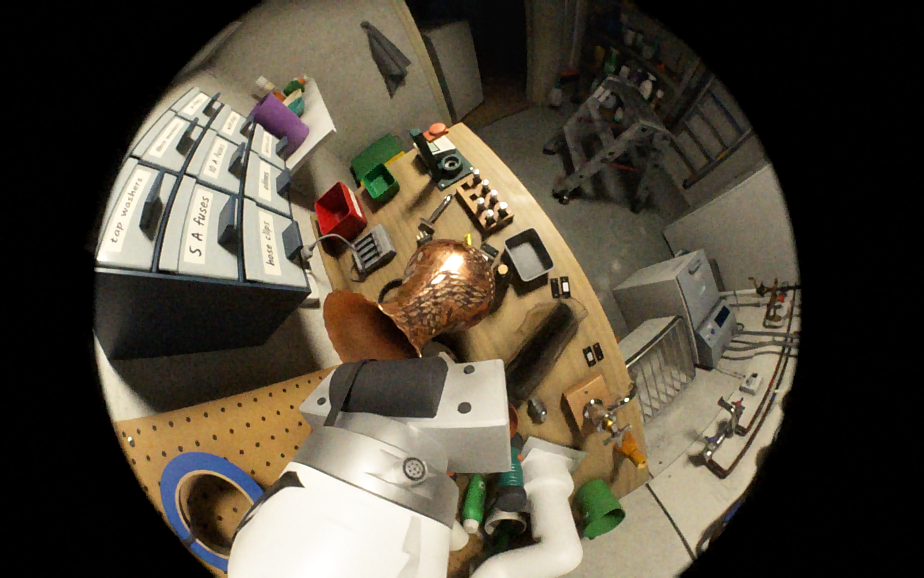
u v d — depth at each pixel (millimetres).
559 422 381
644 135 435
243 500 78
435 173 423
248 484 77
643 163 978
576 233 1158
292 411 211
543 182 1208
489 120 1299
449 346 430
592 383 342
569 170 1158
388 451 59
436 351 359
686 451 247
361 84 608
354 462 52
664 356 649
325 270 476
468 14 868
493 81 1287
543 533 184
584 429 339
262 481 115
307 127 338
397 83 671
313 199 560
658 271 716
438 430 79
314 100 367
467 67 863
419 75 686
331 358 361
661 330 518
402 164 484
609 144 606
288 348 279
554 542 153
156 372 60
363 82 602
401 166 485
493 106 1290
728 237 369
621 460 327
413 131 299
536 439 383
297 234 185
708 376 375
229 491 71
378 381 92
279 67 281
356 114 770
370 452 57
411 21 334
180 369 96
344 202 509
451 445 82
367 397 90
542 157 1205
